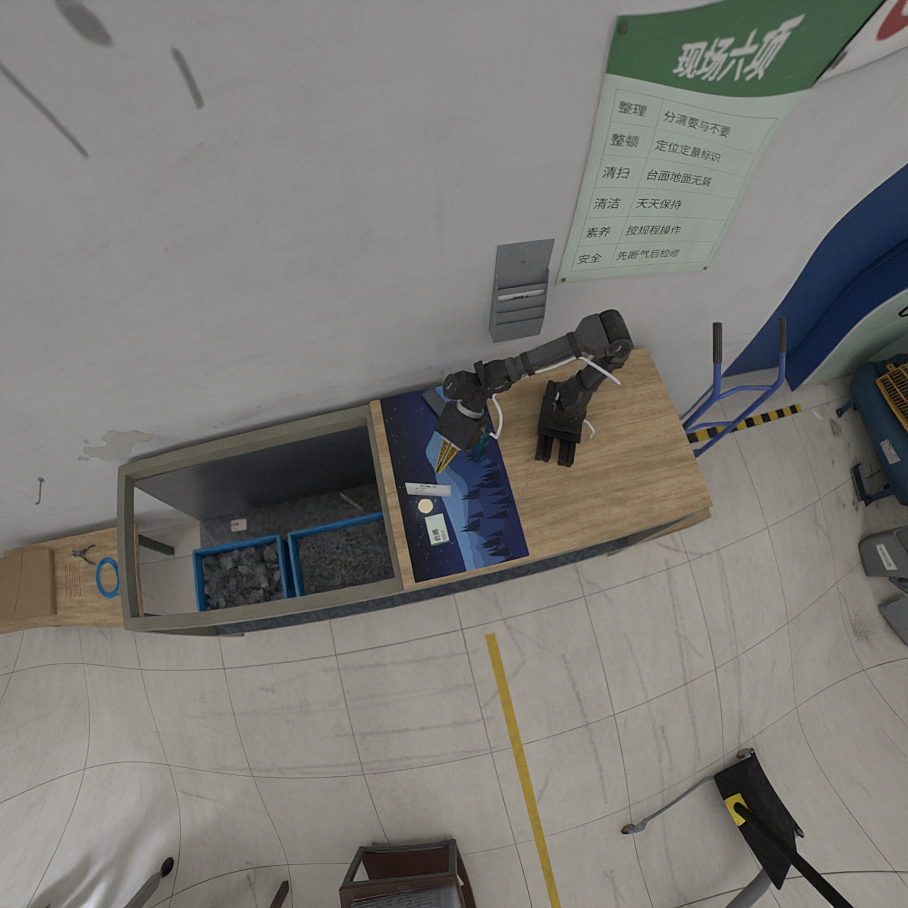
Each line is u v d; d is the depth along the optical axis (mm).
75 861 1426
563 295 1116
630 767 1643
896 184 1023
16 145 405
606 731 1731
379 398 1398
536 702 1803
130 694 1734
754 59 488
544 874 1397
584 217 861
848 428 2294
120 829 1452
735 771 1438
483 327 1177
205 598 1582
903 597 1780
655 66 483
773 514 2095
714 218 889
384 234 814
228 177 592
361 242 819
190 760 1621
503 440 1285
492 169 719
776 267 1105
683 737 1676
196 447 1309
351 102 533
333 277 887
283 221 720
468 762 1701
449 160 685
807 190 758
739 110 556
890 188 1030
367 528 1699
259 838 1461
